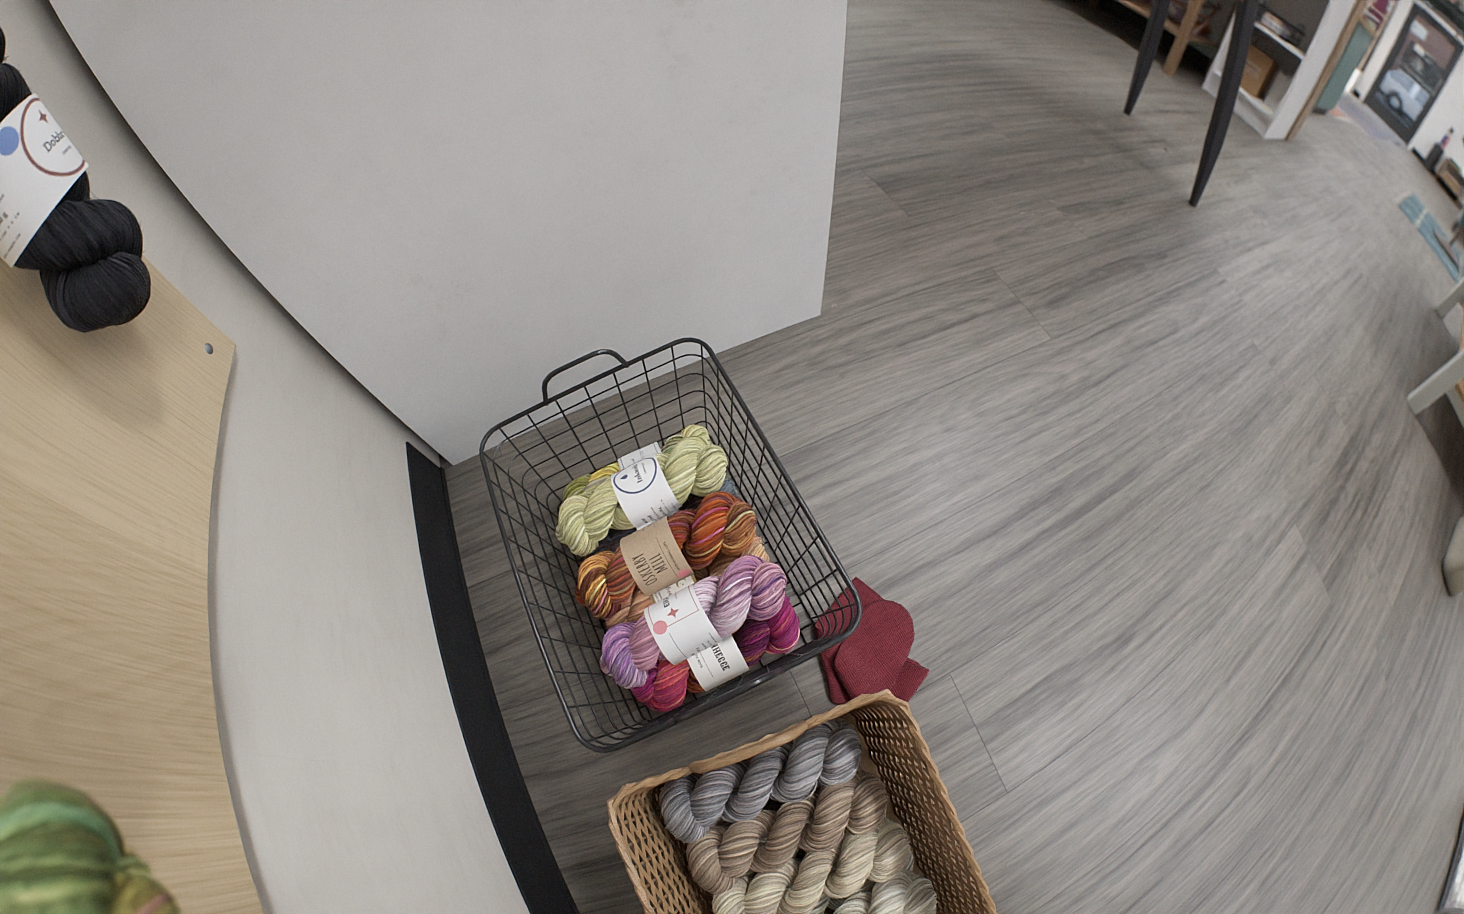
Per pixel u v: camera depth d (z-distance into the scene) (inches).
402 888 10.79
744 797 17.34
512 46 12.50
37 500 4.15
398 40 10.50
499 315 22.15
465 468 29.60
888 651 23.51
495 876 15.55
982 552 25.41
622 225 20.96
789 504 27.34
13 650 2.73
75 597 4.66
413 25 10.34
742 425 29.51
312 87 10.14
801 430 29.13
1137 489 25.99
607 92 15.41
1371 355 28.92
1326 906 10.72
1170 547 24.25
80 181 4.04
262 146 10.58
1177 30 49.10
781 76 17.23
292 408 16.25
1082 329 31.15
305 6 7.92
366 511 19.66
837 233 35.85
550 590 26.14
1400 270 35.71
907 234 35.56
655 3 13.04
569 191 18.41
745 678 21.20
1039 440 27.85
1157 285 32.86
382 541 20.11
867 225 36.13
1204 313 31.53
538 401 28.49
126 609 6.00
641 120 16.96
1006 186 38.13
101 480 6.13
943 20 57.87
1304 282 33.34
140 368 7.93
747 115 18.41
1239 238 35.89
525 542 27.36
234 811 6.57
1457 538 17.51
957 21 57.96
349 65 10.29
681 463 23.53
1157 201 37.84
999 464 27.41
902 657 23.32
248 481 12.58
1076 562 24.62
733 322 29.85
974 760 21.02
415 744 15.89
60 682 3.62
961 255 34.44
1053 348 30.57
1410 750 13.11
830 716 15.80
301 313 16.51
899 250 34.83
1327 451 25.29
